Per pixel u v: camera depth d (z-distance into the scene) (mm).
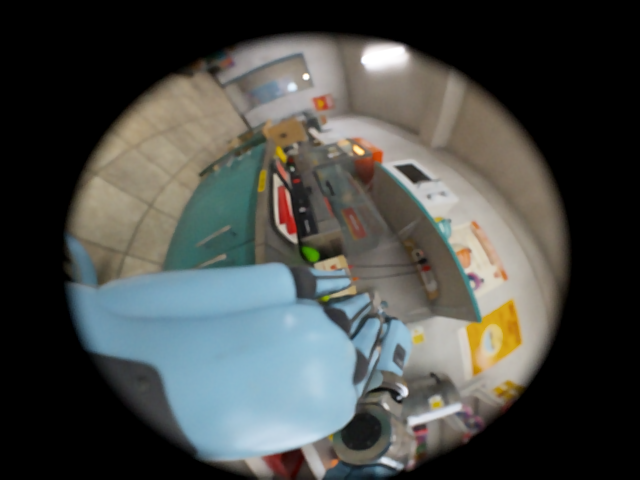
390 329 185
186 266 373
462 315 331
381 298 690
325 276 55
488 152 492
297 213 535
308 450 79
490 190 634
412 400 280
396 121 1358
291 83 2647
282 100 1735
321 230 474
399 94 849
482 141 474
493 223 568
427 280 499
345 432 52
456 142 757
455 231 664
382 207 841
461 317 336
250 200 378
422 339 533
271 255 272
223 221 384
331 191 516
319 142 1202
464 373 349
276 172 449
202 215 474
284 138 837
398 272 712
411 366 490
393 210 706
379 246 800
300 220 516
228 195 454
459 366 383
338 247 611
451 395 215
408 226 558
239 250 306
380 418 56
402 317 614
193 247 398
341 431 55
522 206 415
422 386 324
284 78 2327
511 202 515
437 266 464
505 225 518
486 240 560
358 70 882
